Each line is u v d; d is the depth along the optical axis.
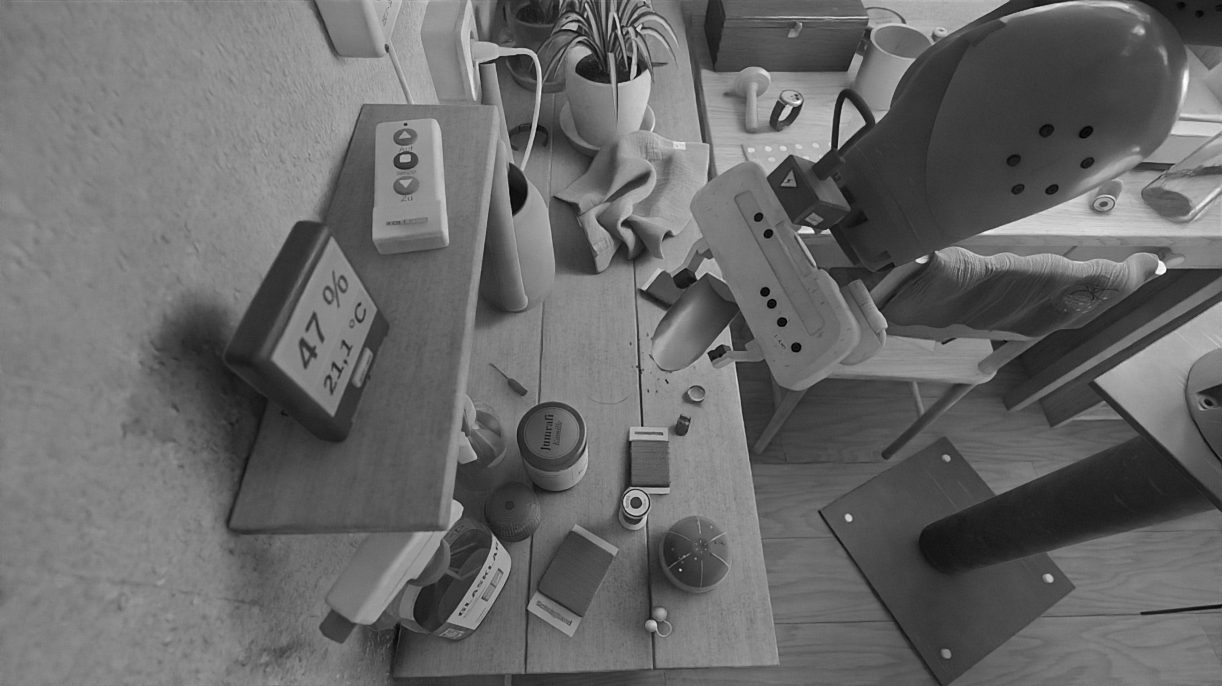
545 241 0.624
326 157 0.381
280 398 0.245
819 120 0.963
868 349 0.411
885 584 1.284
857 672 1.204
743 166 0.462
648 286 0.697
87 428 0.200
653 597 0.524
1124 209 0.881
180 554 0.245
